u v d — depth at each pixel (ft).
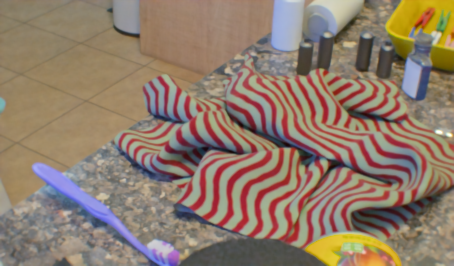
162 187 2.168
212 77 2.761
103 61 9.152
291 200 2.105
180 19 8.734
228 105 2.309
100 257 1.900
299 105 2.367
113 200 2.106
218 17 8.398
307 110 2.373
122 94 8.467
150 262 1.892
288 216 2.028
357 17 3.300
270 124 2.262
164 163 2.148
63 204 2.080
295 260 0.814
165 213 2.065
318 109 2.388
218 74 2.783
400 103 2.543
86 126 7.854
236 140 2.176
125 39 9.713
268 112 2.264
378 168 2.173
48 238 1.954
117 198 2.114
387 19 3.296
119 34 9.838
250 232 1.995
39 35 9.727
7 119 7.912
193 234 1.993
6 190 6.847
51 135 7.678
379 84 2.757
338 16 2.988
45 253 1.903
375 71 2.855
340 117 2.391
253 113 2.291
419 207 2.124
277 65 2.865
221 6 8.303
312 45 2.743
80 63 9.085
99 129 7.813
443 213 2.110
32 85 8.569
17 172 7.097
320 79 2.430
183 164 2.200
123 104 8.276
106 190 2.144
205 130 2.138
